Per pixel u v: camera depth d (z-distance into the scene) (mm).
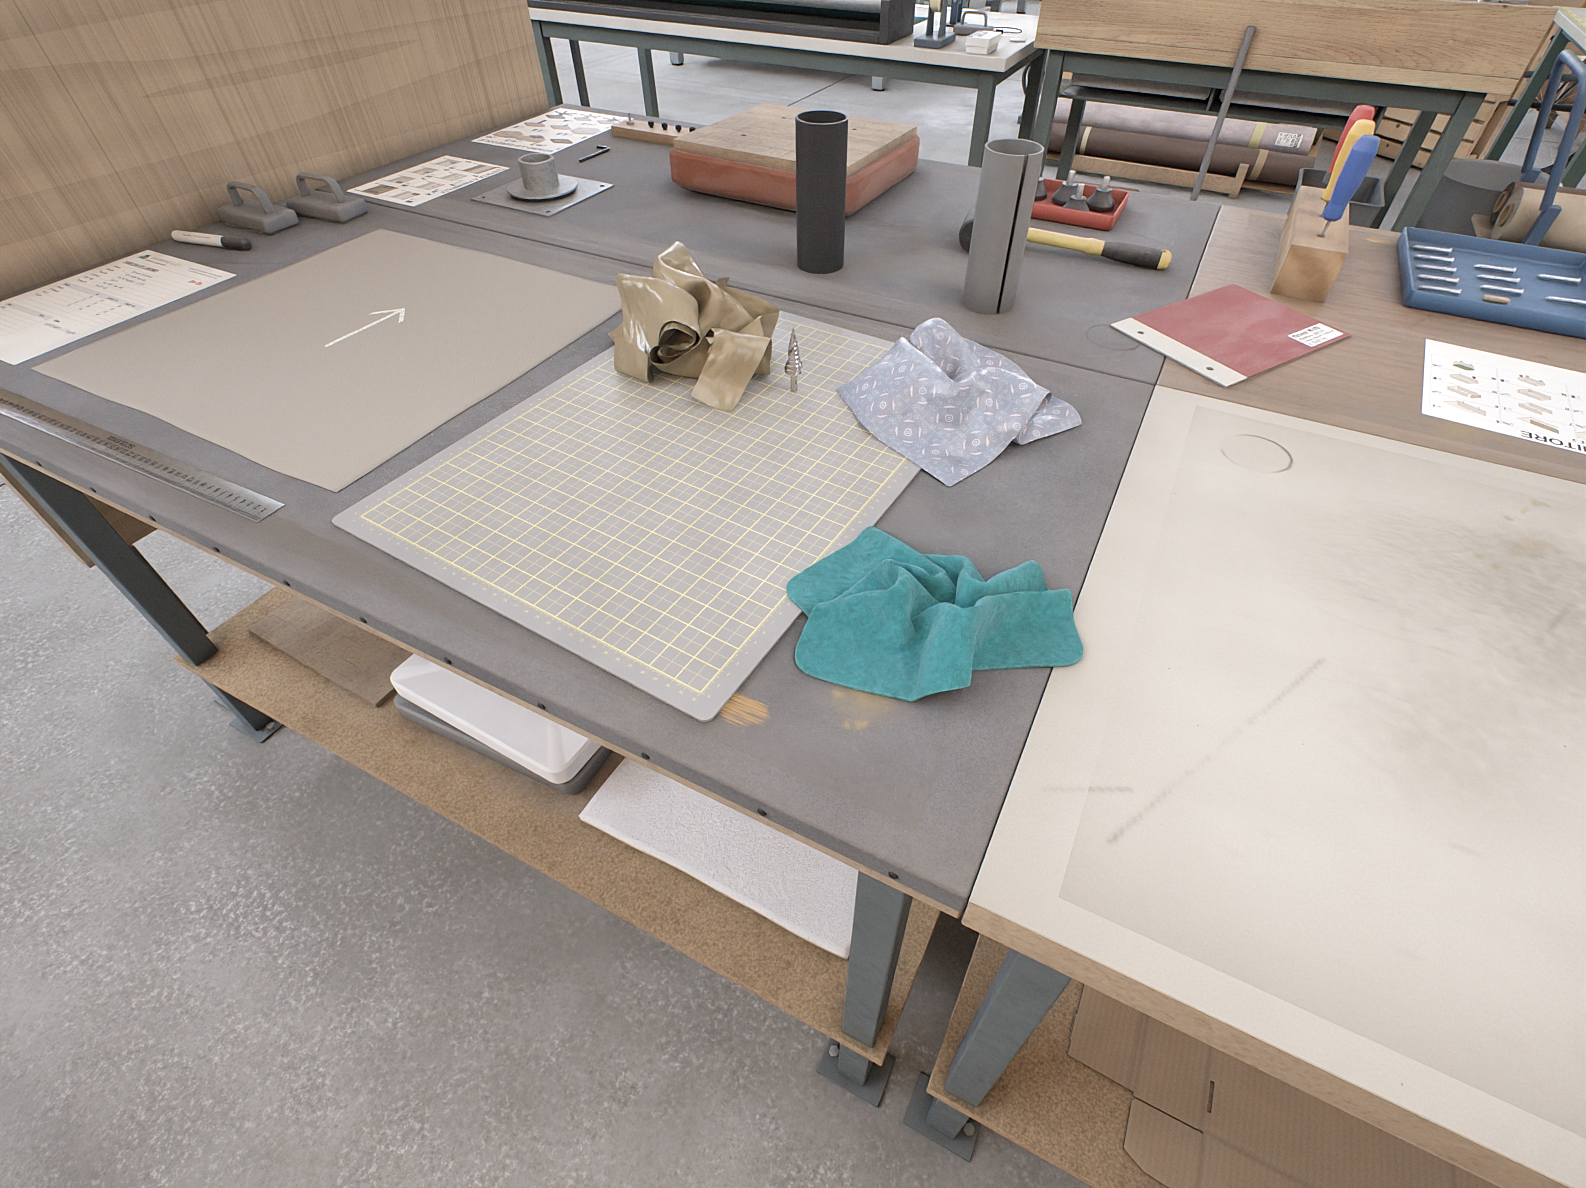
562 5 2731
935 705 580
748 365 857
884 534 695
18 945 1256
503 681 601
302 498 753
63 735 1546
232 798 1448
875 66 2430
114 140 1130
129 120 1138
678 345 886
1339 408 881
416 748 1275
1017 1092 932
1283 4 1952
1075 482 778
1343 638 630
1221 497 762
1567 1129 392
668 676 594
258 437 826
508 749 1187
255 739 1537
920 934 1065
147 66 1136
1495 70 1856
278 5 1258
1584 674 604
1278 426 854
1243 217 1315
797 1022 1182
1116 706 580
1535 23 1779
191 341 978
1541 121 2075
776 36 2464
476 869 1352
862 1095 1110
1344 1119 912
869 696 585
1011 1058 757
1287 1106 921
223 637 1447
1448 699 586
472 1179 1043
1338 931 462
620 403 875
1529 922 466
